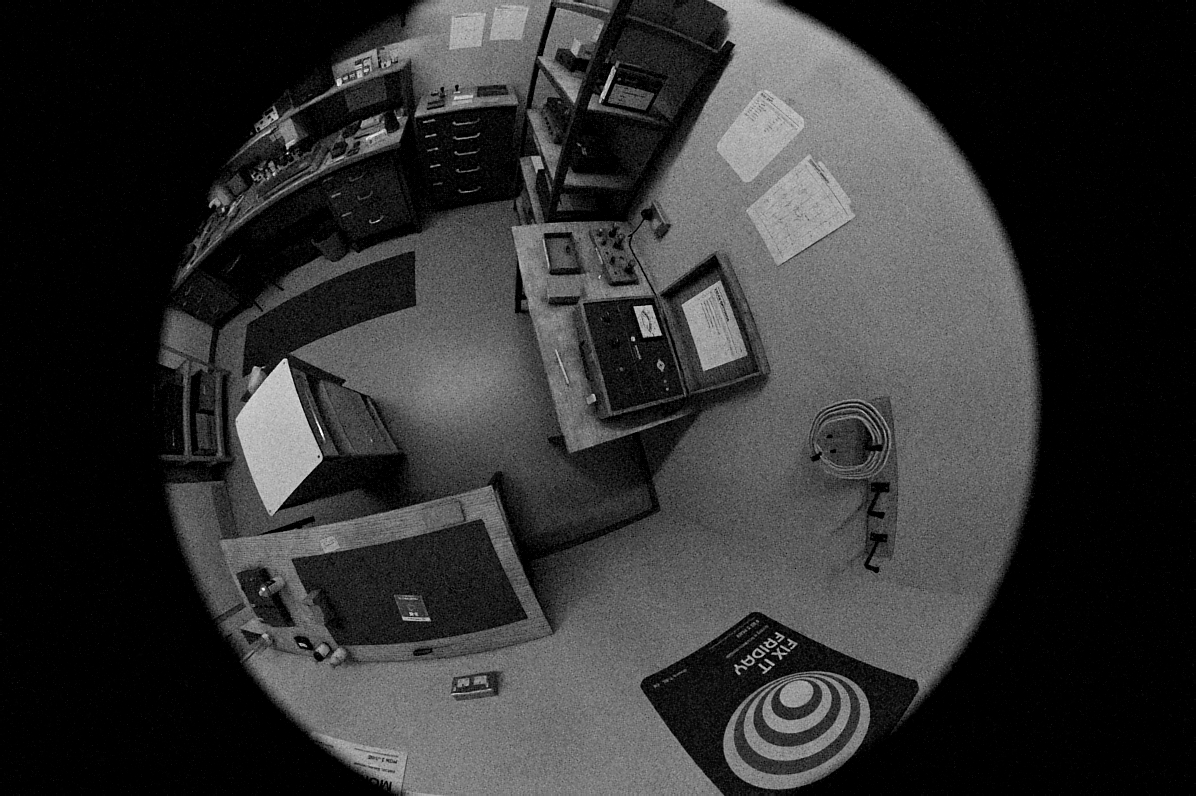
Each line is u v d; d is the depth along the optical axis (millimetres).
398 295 1505
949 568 189
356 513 1233
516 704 426
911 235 236
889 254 308
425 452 1454
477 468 1539
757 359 709
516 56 748
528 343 1744
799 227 497
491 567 727
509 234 1815
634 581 1014
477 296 1683
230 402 861
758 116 401
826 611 441
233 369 893
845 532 547
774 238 582
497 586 720
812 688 241
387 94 615
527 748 268
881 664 172
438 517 703
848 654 266
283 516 987
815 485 656
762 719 230
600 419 993
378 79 453
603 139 1041
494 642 674
